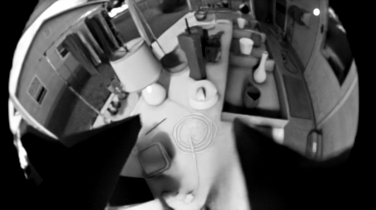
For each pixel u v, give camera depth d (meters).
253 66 0.559
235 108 0.466
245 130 0.052
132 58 0.333
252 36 0.630
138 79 0.384
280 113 0.382
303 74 1.178
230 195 0.280
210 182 0.330
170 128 0.495
